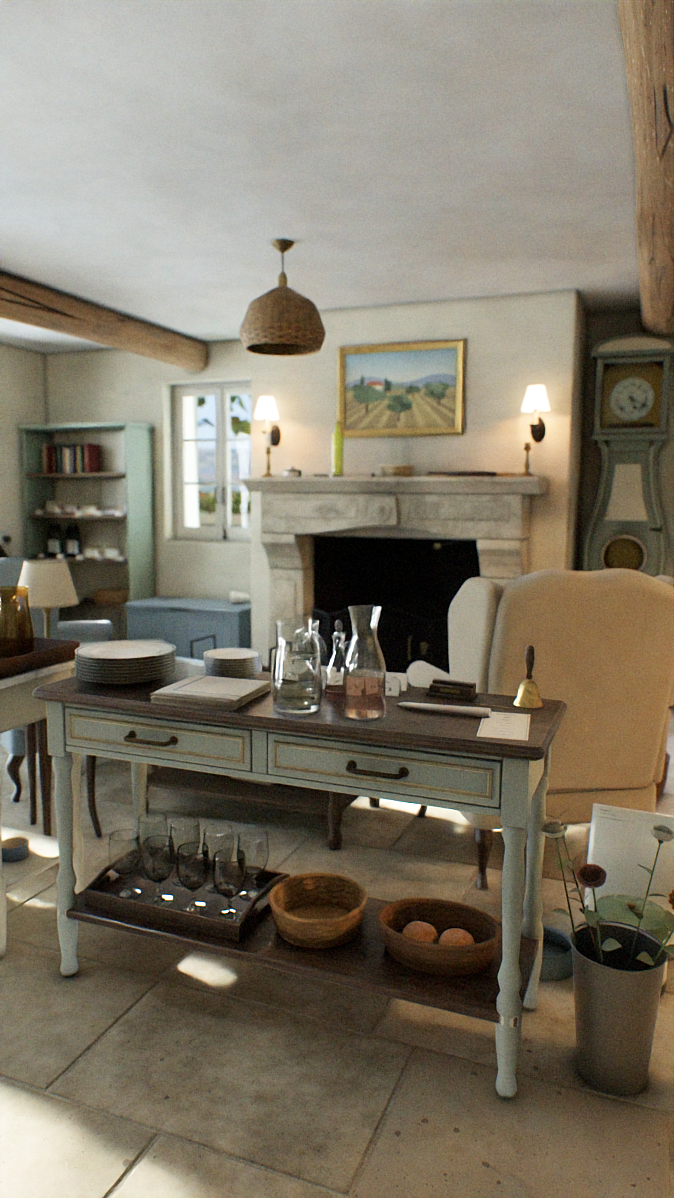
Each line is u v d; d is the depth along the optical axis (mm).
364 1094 1785
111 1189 1537
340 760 1825
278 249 3657
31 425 6280
